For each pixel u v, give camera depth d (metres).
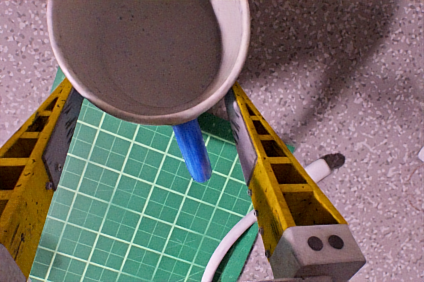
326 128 0.231
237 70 0.135
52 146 0.107
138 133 0.217
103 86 0.160
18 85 0.208
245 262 0.243
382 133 0.235
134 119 0.134
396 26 0.222
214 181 0.227
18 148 0.104
